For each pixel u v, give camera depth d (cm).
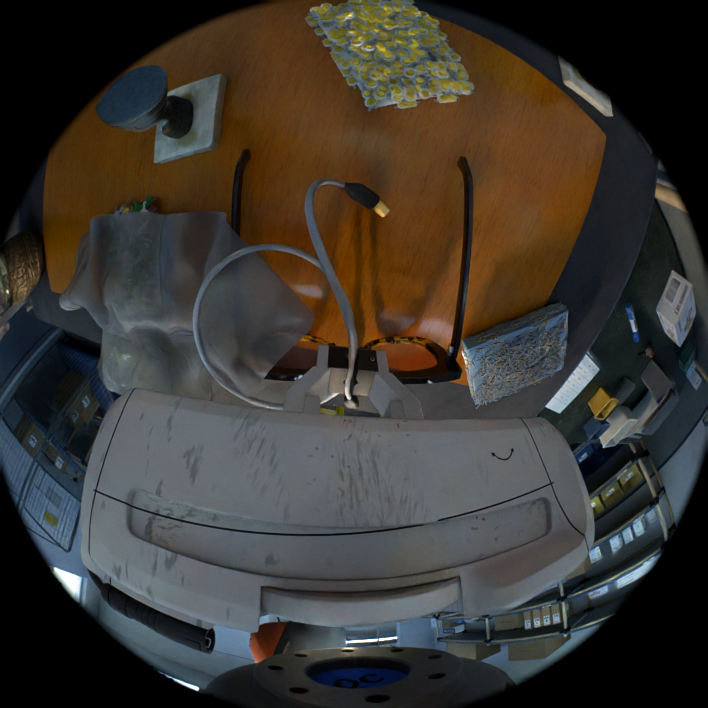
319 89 9.5
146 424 6.6
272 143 11.9
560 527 5.6
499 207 14.1
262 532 5.5
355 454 7.5
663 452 64.7
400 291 18.7
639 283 23.4
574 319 19.5
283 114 10.6
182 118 8.0
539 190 12.7
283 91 9.4
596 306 18.3
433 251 16.7
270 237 16.1
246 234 15.8
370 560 5.4
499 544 5.7
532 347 19.0
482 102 9.2
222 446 6.9
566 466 7.4
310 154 12.6
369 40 6.1
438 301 19.1
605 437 46.8
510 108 8.9
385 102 9.9
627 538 53.9
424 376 15.7
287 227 15.7
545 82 6.0
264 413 8.1
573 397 39.6
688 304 15.6
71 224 11.8
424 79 8.1
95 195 11.1
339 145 12.3
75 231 12.5
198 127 9.5
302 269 17.6
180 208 14.0
